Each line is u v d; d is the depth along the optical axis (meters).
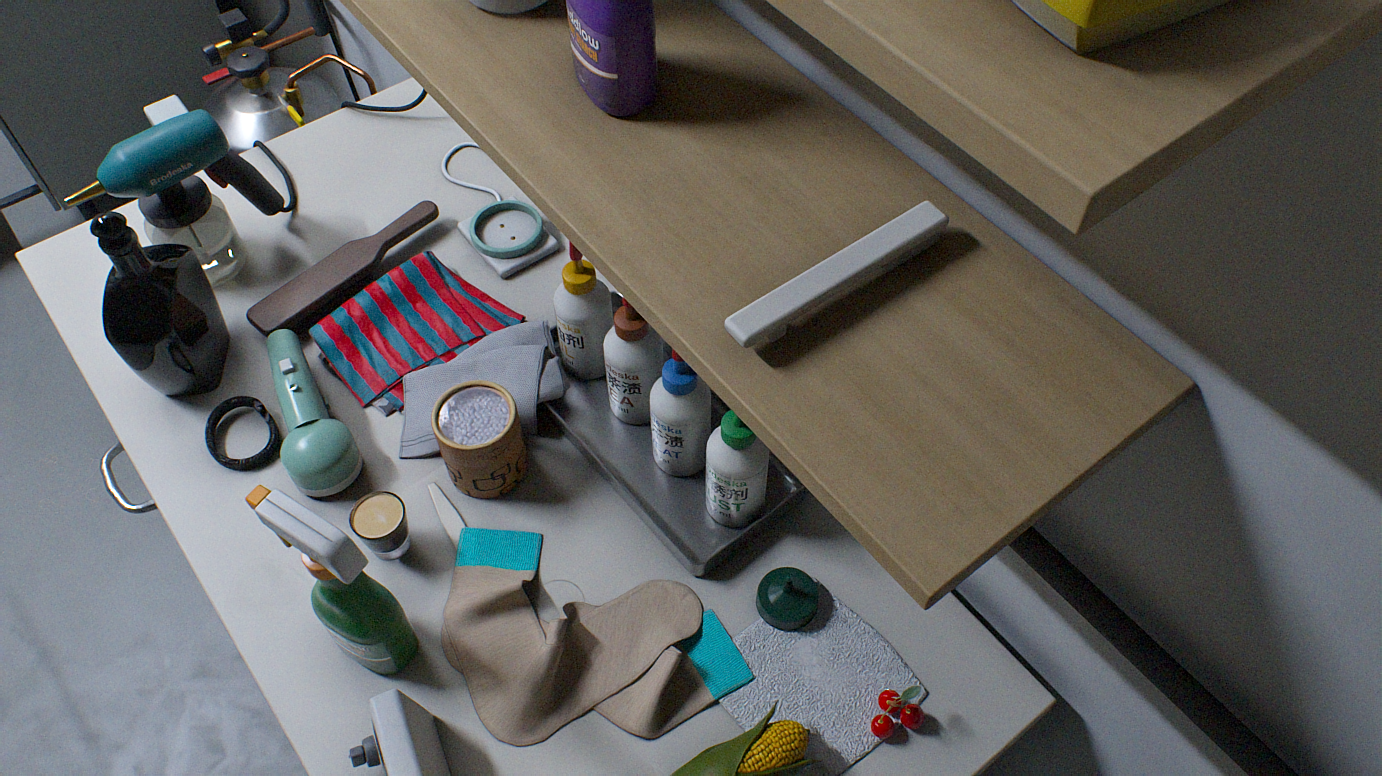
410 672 0.983
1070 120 0.362
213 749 1.770
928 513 0.614
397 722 0.875
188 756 1.763
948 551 0.600
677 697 0.972
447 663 0.989
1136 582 0.830
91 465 2.076
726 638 1.004
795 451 0.636
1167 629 0.828
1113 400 0.662
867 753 0.949
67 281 1.244
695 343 0.681
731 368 0.670
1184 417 0.697
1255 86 0.375
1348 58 0.495
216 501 1.081
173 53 2.185
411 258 1.274
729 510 1.041
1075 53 0.383
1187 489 0.730
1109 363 0.678
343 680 0.978
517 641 0.998
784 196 0.758
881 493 0.621
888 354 0.679
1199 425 0.690
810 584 1.020
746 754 0.888
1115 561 0.837
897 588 1.040
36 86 2.058
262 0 2.201
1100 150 0.354
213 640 1.878
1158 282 0.656
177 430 1.129
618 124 0.798
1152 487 0.758
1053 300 0.707
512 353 1.134
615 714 0.962
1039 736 1.094
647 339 1.054
